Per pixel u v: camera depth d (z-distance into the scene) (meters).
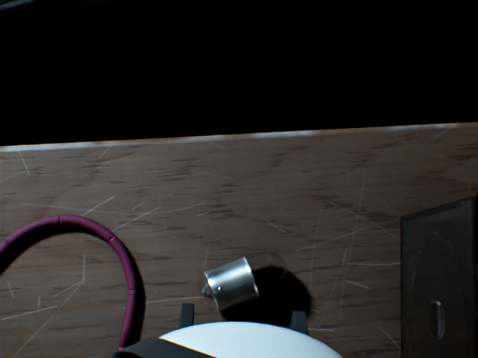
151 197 0.282
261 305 0.279
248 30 1.061
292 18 1.067
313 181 0.287
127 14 1.053
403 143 0.291
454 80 1.071
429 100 1.065
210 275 0.266
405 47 1.073
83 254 0.278
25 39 1.039
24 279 0.275
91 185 0.281
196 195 0.283
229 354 0.194
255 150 0.287
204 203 0.283
